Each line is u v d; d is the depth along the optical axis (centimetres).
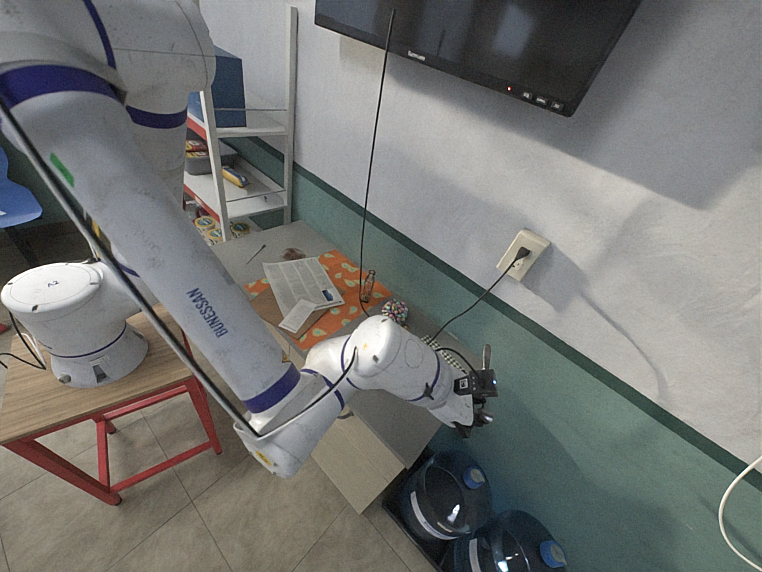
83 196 31.2
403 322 102.9
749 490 64.5
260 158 138.0
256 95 121.3
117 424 128.0
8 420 67.1
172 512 111.8
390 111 84.4
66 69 29.0
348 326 95.7
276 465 38.2
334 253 122.4
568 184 63.7
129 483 105.0
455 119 73.6
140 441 125.5
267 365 39.2
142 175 33.2
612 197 59.7
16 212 143.8
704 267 55.1
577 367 78.7
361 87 87.4
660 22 47.1
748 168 47.2
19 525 100.5
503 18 52.7
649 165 54.4
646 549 87.0
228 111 98.1
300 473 130.8
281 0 93.8
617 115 54.5
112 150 31.4
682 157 51.4
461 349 100.1
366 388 47.0
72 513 105.5
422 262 99.1
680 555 80.9
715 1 43.1
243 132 101.0
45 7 28.7
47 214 186.0
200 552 105.9
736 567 72.6
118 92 37.3
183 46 39.4
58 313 61.0
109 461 118.3
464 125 72.8
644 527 84.6
